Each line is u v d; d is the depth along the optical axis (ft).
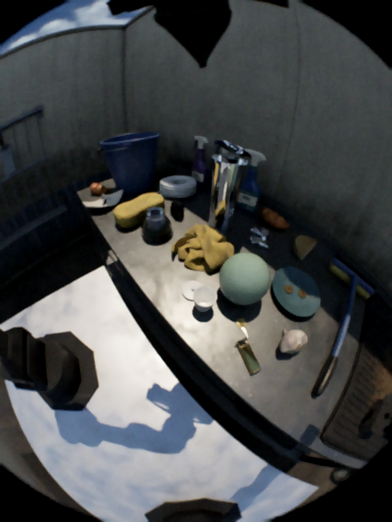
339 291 1.343
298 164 1.727
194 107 2.401
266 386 0.853
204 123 2.478
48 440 0.434
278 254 1.706
